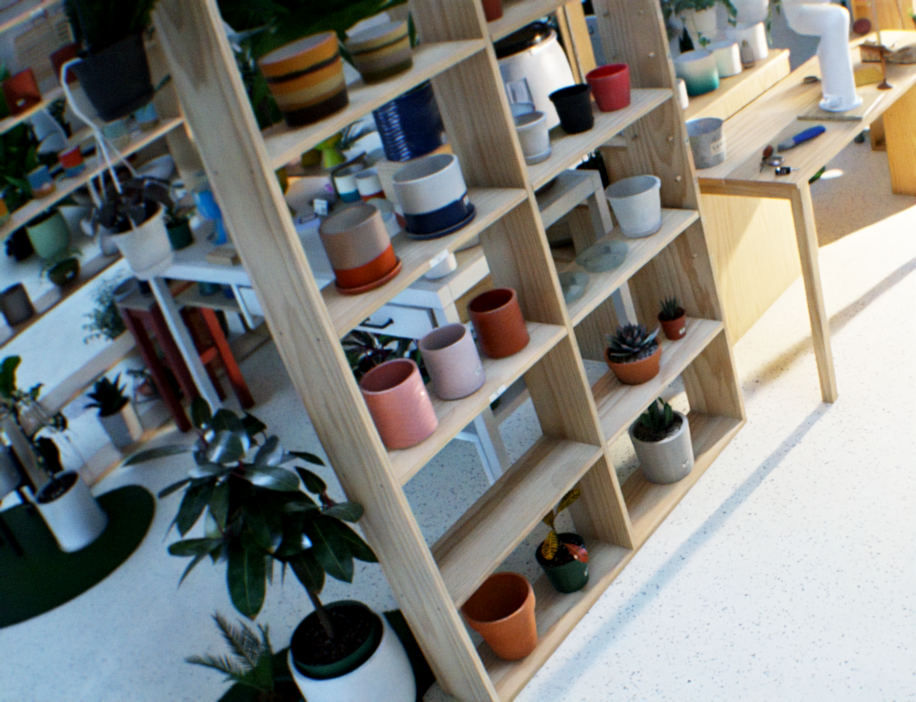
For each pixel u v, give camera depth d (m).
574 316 2.508
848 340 3.540
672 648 2.622
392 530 2.231
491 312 2.343
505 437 3.461
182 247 3.371
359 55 1.910
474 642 2.756
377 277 2.019
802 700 2.424
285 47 1.835
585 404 2.621
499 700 2.528
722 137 2.941
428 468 3.407
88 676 2.903
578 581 2.792
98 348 4.804
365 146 6.276
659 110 2.703
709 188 3.014
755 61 3.501
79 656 2.984
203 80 1.631
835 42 2.998
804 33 3.046
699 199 2.838
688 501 3.045
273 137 1.828
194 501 2.042
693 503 3.035
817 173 4.623
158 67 3.643
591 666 2.621
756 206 3.584
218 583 3.143
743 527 2.919
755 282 3.674
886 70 3.399
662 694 2.513
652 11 2.518
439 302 2.670
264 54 2.324
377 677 2.402
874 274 3.850
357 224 2.062
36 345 5.076
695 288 3.031
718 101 3.258
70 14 1.472
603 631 2.708
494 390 2.319
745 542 2.871
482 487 3.274
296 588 3.056
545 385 2.653
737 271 3.562
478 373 2.319
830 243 4.094
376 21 9.606
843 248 4.045
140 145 3.630
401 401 2.145
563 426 2.718
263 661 2.366
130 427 3.889
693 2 2.721
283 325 1.961
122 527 3.490
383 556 2.330
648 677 2.562
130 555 3.353
